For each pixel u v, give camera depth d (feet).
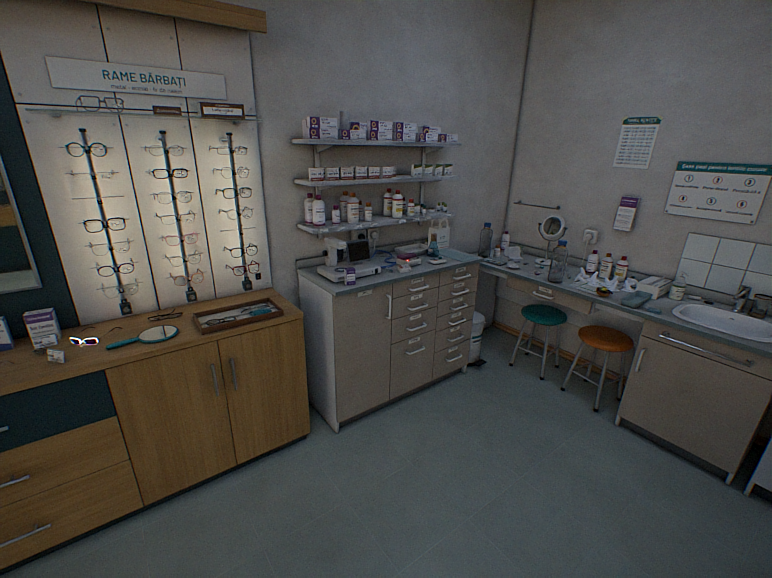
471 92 8.437
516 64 9.010
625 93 7.642
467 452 6.777
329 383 6.969
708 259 7.067
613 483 6.174
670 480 6.239
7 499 4.310
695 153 6.936
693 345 6.118
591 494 5.972
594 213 8.607
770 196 6.253
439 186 8.714
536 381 8.887
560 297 7.848
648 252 7.883
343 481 6.149
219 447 5.767
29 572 4.735
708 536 5.322
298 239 7.016
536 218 9.800
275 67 5.900
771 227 6.317
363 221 7.180
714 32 6.397
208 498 5.807
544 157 9.297
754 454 6.792
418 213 7.948
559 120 8.821
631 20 7.309
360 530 5.362
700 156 6.887
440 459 6.616
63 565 4.827
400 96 7.389
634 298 7.180
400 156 7.816
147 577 4.718
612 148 8.039
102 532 5.257
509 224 10.497
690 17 6.605
